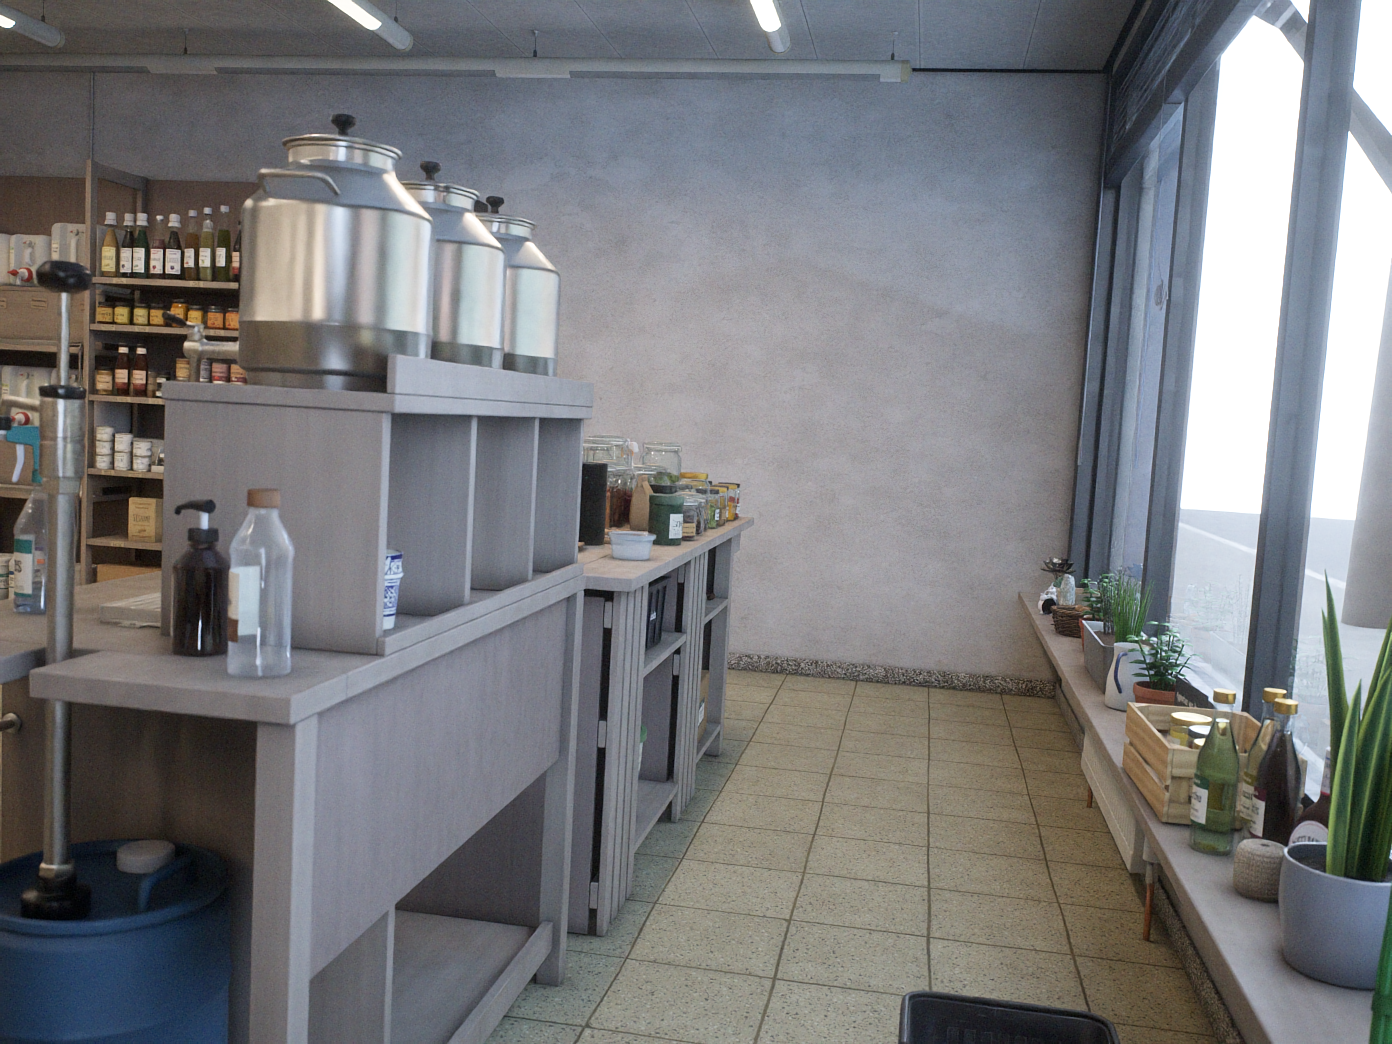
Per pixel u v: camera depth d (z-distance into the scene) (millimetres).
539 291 2135
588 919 2635
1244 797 2026
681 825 3379
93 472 5534
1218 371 3183
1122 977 2580
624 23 4812
